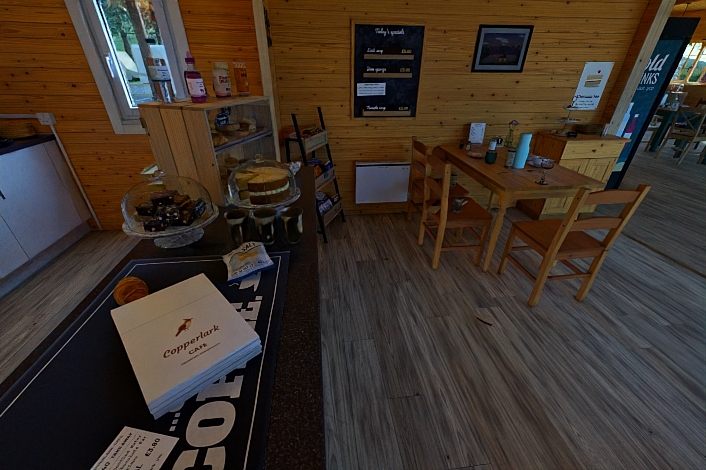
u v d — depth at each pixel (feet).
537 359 5.650
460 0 8.208
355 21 8.079
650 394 5.094
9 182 7.037
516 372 5.404
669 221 10.780
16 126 7.512
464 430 4.538
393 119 9.457
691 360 5.699
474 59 8.914
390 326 6.304
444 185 6.889
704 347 5.968
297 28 8.044
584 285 6.866
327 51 8.387
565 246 6.332
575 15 8.752
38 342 5.872
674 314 6.742
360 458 4.199
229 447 1.608
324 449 1.620
